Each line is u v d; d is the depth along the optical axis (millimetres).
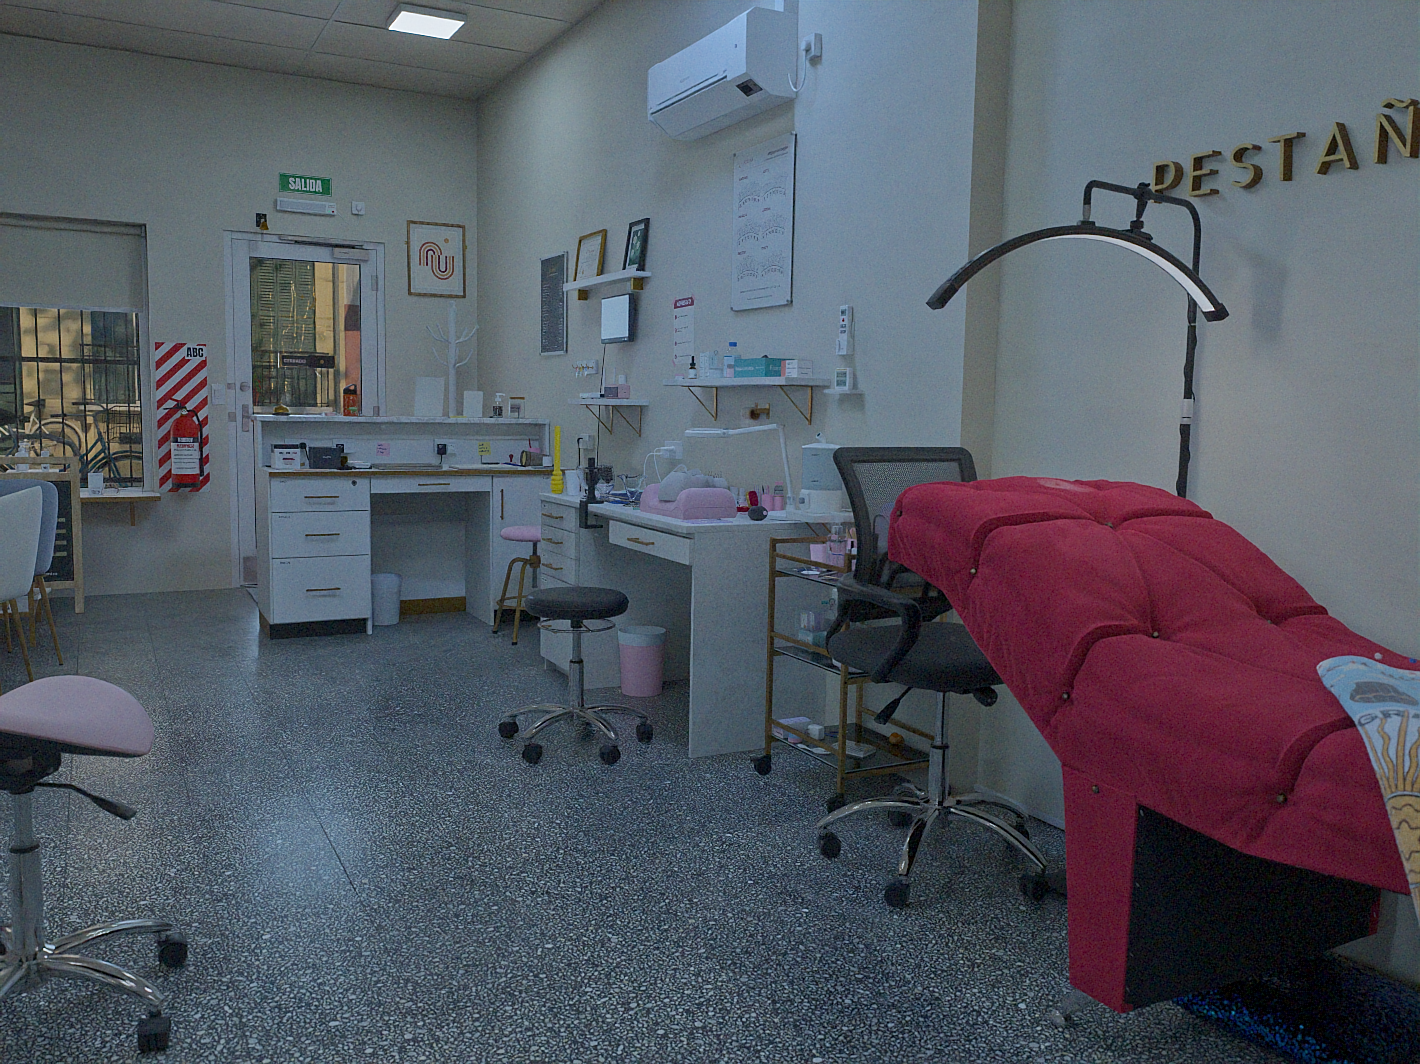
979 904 2706
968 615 2329
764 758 3621
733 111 4255
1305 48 2492
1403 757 1534
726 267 4538
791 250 4092
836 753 3279
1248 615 2255
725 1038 2112
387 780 3505
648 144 5129
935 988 2309
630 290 5326
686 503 3879
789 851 3006
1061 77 3115
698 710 3780
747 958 2419
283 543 5433
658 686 4597
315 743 3866
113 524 6636
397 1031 2114
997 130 3293
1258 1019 2083
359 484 5567
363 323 7189
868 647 2797
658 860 2930
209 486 6850
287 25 5935
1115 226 2968
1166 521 2485
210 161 6679
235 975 2307
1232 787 1780
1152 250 2475
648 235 5160
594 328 5748
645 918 2598
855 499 2840
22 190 6267
